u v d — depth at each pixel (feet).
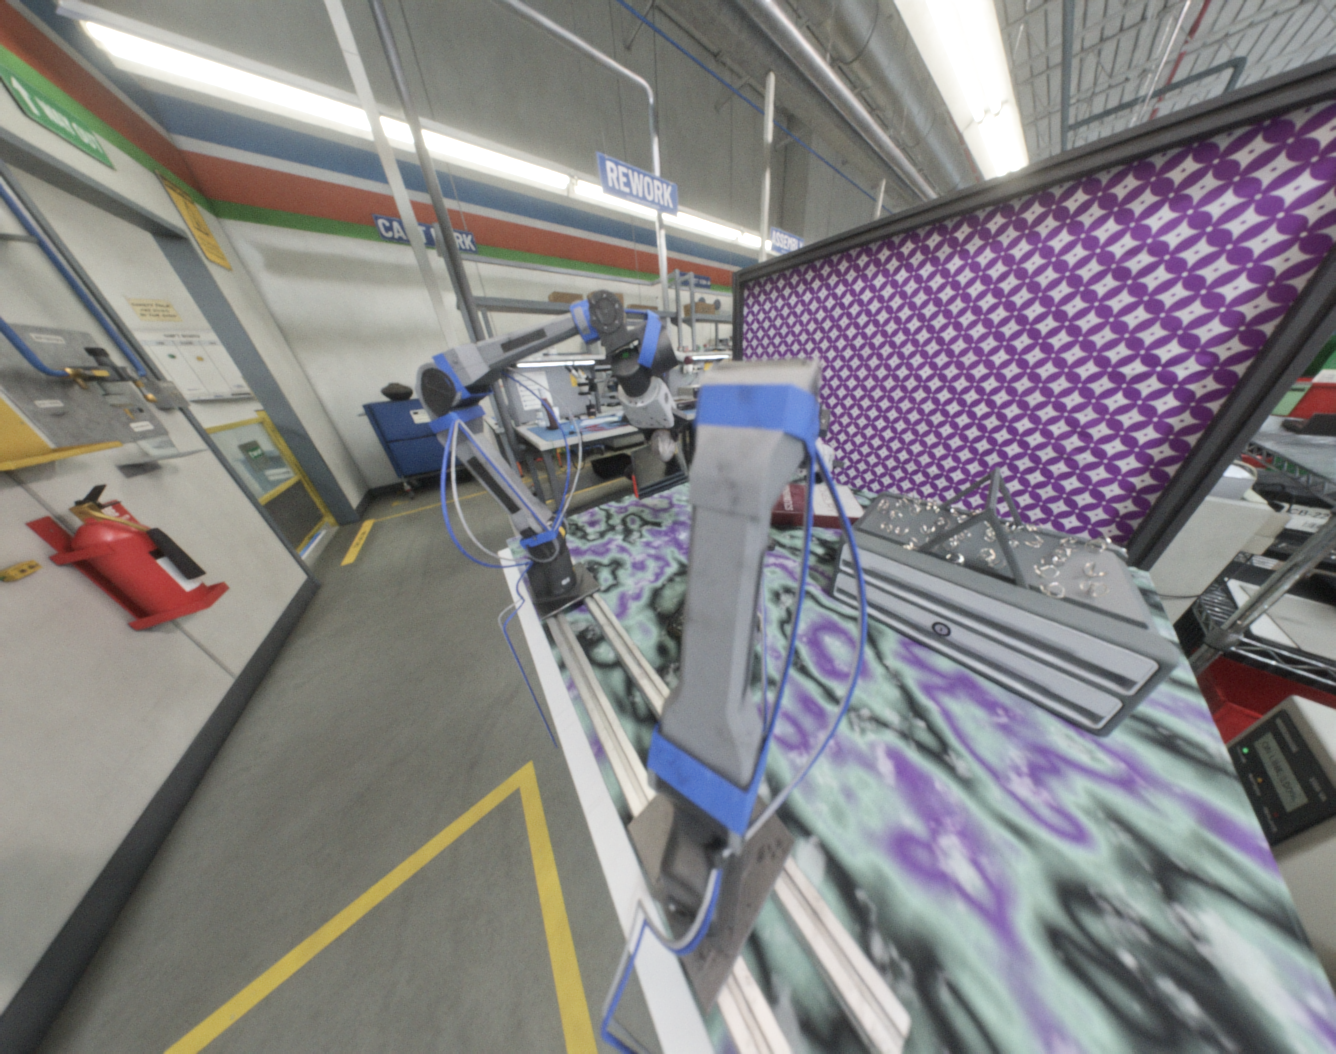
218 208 7.982
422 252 4.869
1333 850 1.455
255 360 7.491
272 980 2.227
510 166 8.052
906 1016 0.675
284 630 5.253
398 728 3.798
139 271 7.545
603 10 12.023
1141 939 0.800
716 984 0.711
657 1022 0.739
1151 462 1.973
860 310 3.000
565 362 6.127
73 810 2.535
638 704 1.428
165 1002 2.171
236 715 4.005
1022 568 1.409
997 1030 0.704
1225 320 1.659
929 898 0.878
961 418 2.647
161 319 7.897
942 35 5.252
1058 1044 0.686
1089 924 0.825
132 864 2.715
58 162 4.376
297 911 2.515
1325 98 1.333
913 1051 0.688
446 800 3.124
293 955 2.320
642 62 13.401
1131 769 1.116
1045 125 21.711
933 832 0.998
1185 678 1.401
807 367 0.594
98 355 3.724
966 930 0.827
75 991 2.231
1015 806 1.044
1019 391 2.332
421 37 9.343
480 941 2.333
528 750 3.498
